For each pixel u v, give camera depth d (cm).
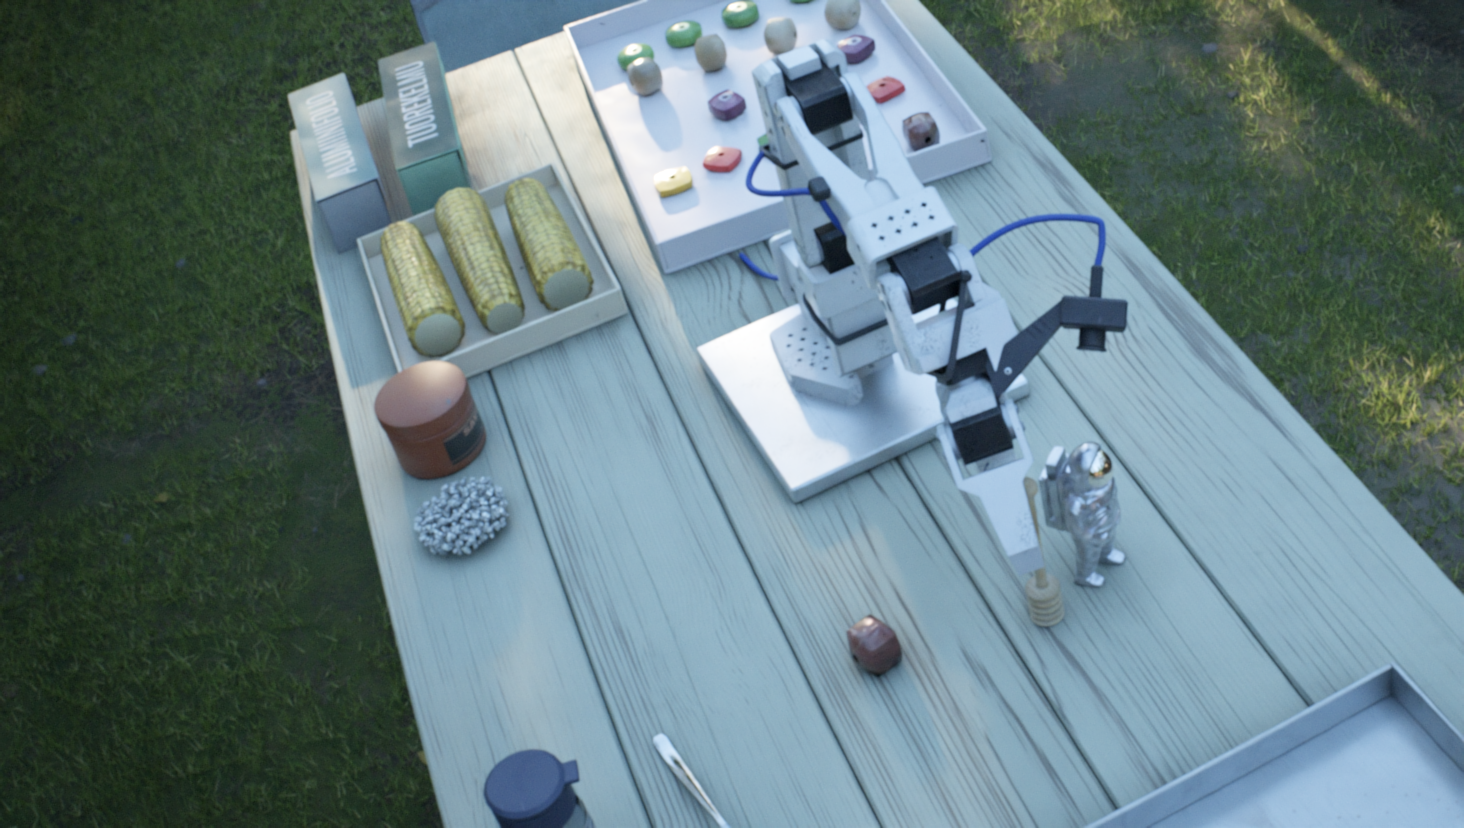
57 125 344.6
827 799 96.8
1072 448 116.3
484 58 191.5
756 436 119.1
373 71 339.9
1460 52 294.8
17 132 341.1
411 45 344.2
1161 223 268.3
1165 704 99.1
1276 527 108.5
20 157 336.4
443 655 108.5
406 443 119.6
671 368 128.0
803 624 107.3
